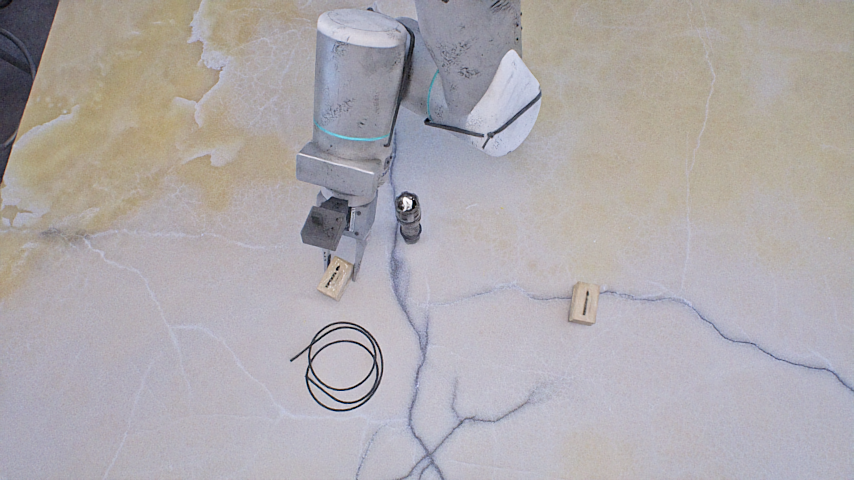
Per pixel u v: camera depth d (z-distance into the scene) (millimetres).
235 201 880
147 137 909
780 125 912
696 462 781
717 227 868
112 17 967
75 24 963
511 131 636
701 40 953
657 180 888
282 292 843
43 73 939
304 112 920
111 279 849
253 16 967
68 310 837
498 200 880
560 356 818
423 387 808
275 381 810
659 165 895
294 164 896
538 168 894
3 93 1793
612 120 915
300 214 875
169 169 895
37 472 779
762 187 885
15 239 865
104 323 832
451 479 776
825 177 889
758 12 966
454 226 869
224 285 846
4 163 1731
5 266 855
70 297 842
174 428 794
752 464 780
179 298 841
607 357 818
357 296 842
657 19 963
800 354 818
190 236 866
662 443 787
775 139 906
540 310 836
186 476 778
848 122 913
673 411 798
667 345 822
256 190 885
